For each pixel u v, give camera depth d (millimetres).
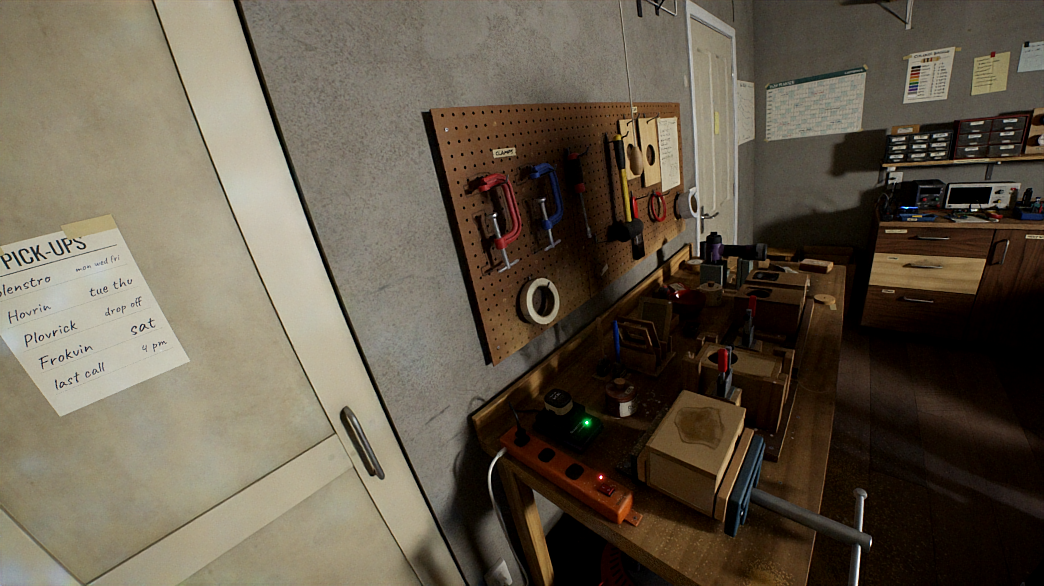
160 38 366
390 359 628
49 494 338
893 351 1853
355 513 635
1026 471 1065
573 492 595
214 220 437
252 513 500
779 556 435
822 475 525
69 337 345
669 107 1283
